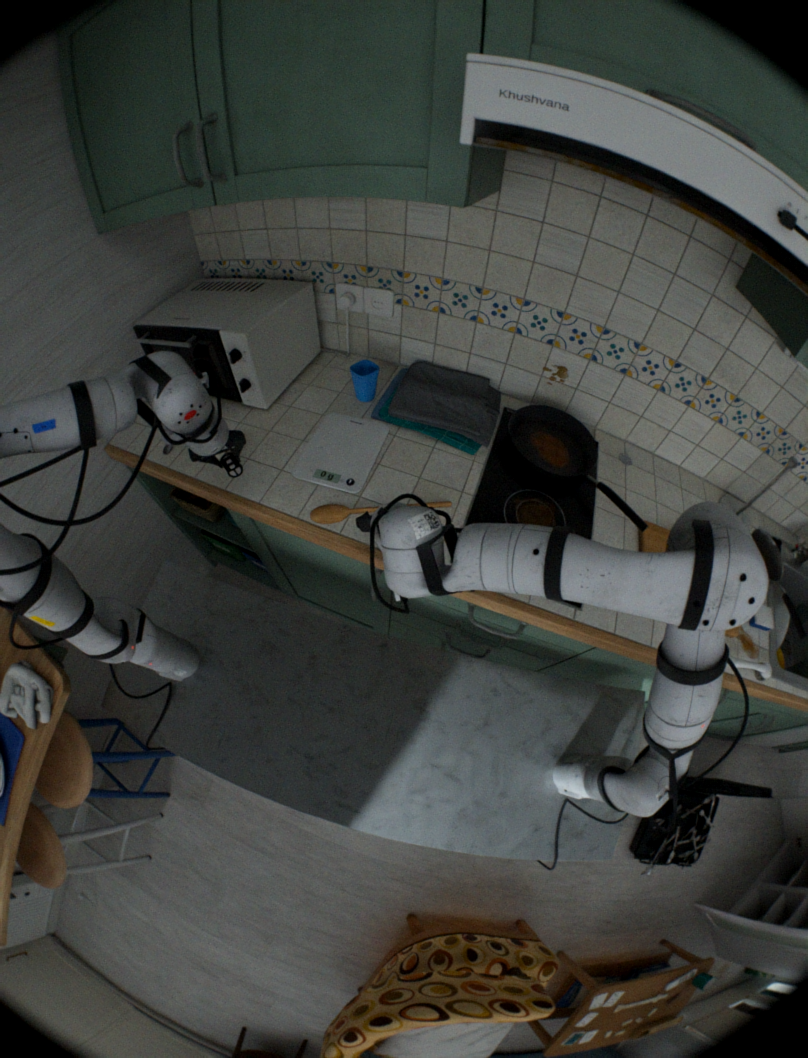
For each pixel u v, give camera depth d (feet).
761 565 0.613
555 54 0.395
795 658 2.298
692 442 2.585
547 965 1.724
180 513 4.083
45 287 1.586
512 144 0.693
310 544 2.929
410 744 2.273
